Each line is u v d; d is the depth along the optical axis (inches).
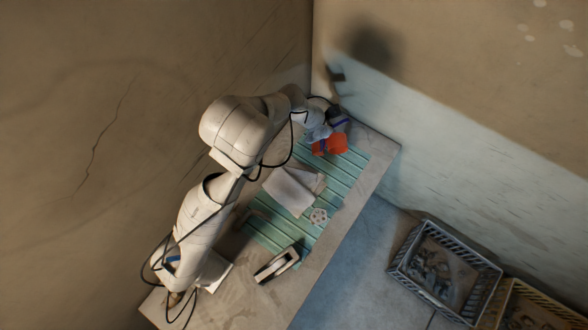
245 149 18.09
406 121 40.80
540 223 41.11
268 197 43.02
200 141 29.81
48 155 17.16
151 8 17.69
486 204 45.21
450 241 64.06
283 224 41.55
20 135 15.29
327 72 42.52
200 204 21.44
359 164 44.70
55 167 17.94
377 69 36.18
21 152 15.79
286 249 38.11
